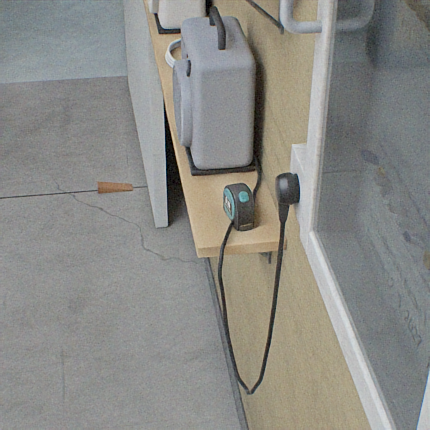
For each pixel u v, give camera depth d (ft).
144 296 8.538
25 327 8.175
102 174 10.260
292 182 3.619
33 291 8.584
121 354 7.903
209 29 5.153
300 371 4.741
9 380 7.638
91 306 8.416
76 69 12.418
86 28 13.534
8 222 9.489
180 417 7.319
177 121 5.394
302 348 4.639
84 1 14.384
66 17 13.862
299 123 4.263
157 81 8.362
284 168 4.704
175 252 9.095
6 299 8.487
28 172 10.281
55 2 14.340
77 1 14.381
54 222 9.496
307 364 4.549
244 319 6.632
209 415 7.339
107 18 13.844
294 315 4.772
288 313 4.932
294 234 4.594
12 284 8.666
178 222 9.515
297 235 4.524
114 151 10.669
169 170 10.341
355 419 3.699
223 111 5.005
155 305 8.435
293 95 4.340
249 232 4.840
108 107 11.544
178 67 5.128
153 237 9.297
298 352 4.750
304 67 4.064
